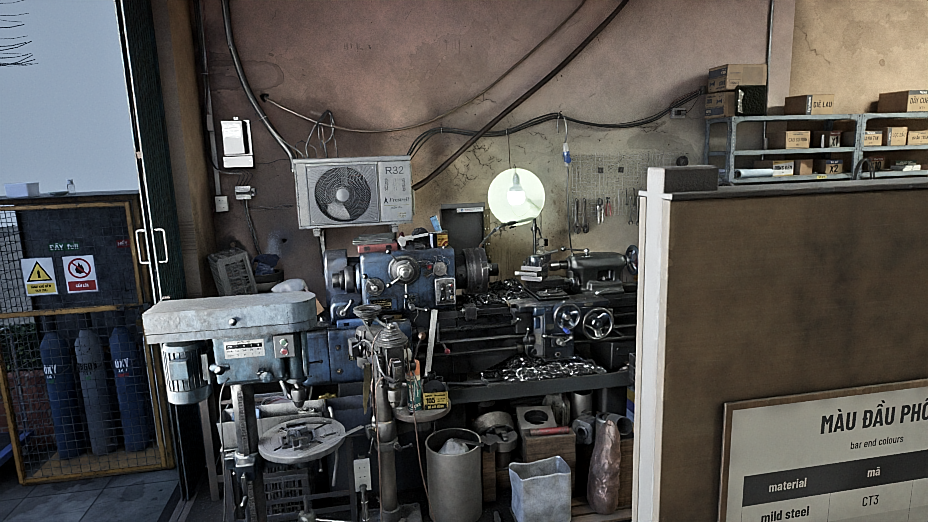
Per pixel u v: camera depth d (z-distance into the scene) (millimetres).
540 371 3078
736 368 393
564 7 3809
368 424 2706
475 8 3706
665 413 389
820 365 405
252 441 2387
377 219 3459
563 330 2913
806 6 4121
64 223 3461
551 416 3118
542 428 2942
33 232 3439
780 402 400
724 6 4009
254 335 2247
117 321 3486
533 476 2854
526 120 3897
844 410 411
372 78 3667
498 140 3886
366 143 3732
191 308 2217
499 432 3118
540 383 3008
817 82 4244
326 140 3660
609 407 3223
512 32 3776
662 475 397
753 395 399
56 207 3029
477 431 3151
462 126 3825
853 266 395
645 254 397
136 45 2741
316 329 2878
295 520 2891
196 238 3243
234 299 2338
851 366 410
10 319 6894
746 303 385
